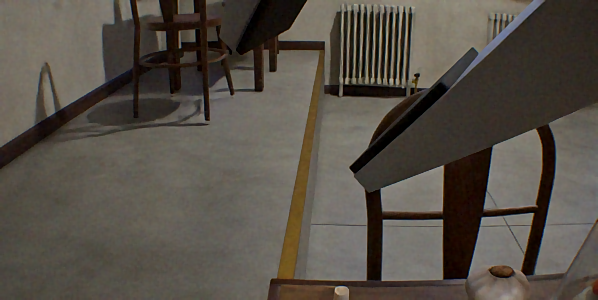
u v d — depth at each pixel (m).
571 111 0.061
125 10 2.771
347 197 2.246
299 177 1.576
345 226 1.996
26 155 1.742
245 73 3.052
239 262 1.125
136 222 1.288
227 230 1.264
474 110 0.072
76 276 1.032
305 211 1.567
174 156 1.748
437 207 2.139
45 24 1.900
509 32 0.064
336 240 1.894
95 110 2.323
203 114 2.233
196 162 1.696
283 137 1.939
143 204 1.390
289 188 1.506
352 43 3.839
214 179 1.565
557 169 2.515
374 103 3.733
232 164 1.682
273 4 0.092
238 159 1.724
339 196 2.256
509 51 0.063
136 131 2.011
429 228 1.966
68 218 1.289
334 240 1.894
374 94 3.968
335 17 3.770
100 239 1.194
